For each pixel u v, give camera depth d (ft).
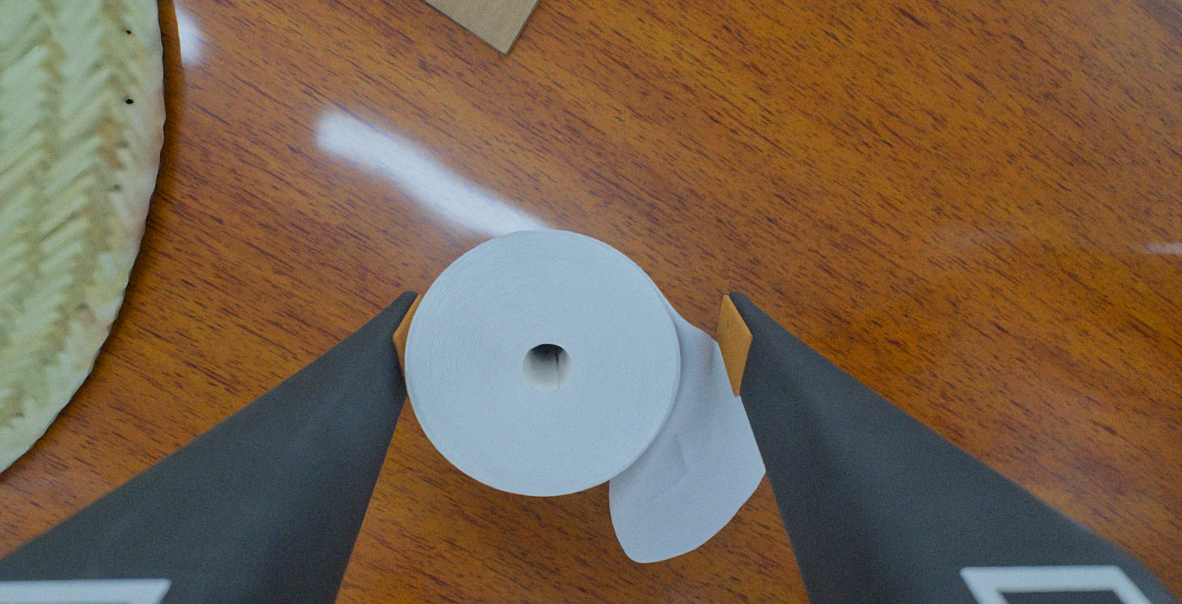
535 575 0.681
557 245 0.353
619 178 0.631
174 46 0.576
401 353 0.363
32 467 0.616
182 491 0.226
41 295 0.557
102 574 0.191
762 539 0.701
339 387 0.297
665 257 0.646
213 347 0.616
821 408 0.286
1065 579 0.195
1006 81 0.654
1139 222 0.690
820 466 0.264
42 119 0.521
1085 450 0.723
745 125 0.635
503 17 0.587
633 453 0.374
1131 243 0.693
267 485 0.231
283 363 0.625
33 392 0.582
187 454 0.246
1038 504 0.228
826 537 0.255
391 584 0.667
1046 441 0.717
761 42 0.625
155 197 0.593
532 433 0.366
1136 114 0.673
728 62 0.625
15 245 0.536
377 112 0.601
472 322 0.354
